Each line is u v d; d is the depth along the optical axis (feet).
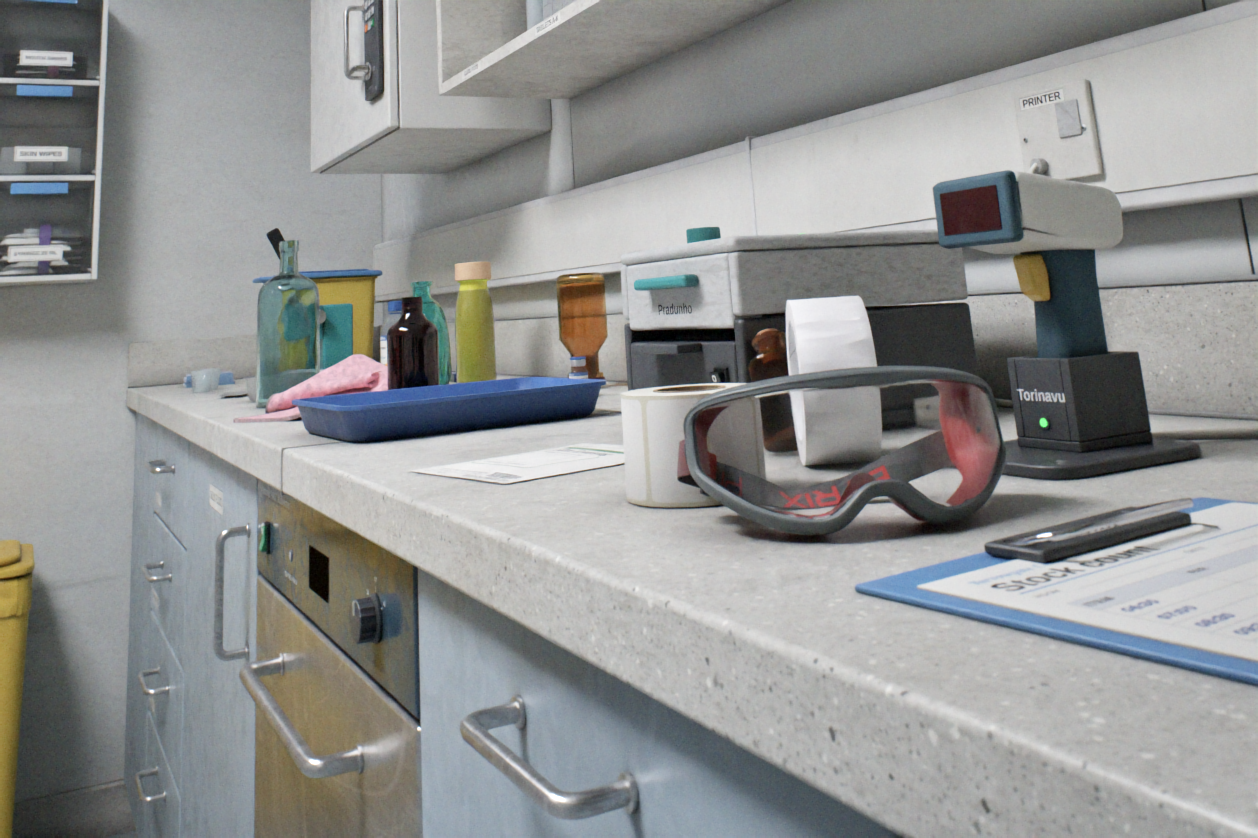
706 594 1.457
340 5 7.392
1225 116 2.792
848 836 1.221
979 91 3.521
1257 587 1.279
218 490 5.014
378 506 2.595
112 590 8.290
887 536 1.731
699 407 1.871
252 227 9.311
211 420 4.911
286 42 9.788
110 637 8.218
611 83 6.032
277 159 9.527
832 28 4.382
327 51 7.654
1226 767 0.855
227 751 4.504
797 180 4.330
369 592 2.868
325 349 7.328
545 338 6.531
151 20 9.332
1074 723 0.958
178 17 9.433
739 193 4.678
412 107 6.330
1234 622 1.159
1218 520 1.632
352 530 2.787
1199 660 1.063
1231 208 2.894
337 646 3.165
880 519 1.862
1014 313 3.461
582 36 5.001
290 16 9.856
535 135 6.835
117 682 8.174
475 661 2.205
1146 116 2.989
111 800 7.965
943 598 1.330
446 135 6.620
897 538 1.712
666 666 1.439
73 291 8.623
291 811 3.492
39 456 8.279
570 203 6.125
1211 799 0.805
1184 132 2.888
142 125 9.115
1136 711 0.976
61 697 8.005
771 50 4.737
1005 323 3.490
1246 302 2.808
